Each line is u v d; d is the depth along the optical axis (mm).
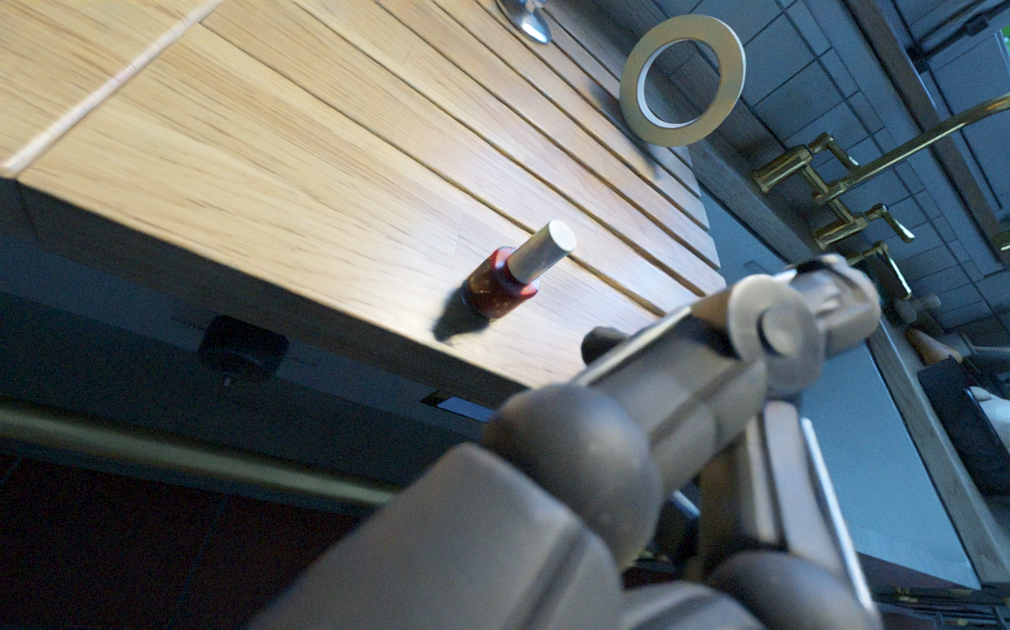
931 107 664
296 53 202
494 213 248
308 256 161
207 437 463
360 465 510
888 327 929
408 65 254
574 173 326
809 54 639
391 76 243
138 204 133
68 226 132
